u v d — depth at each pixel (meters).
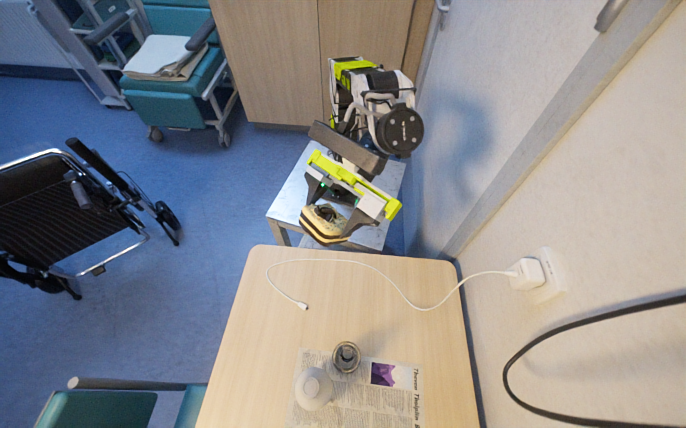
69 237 1.181
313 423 0.568
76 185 0.918
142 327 1.354
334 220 0.460
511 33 0.610
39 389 1.204
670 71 0.295
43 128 2.166
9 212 0.953
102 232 1.264
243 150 2.065
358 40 1.547
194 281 1.489
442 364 0.633
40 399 1.184
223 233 1.660
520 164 0.528
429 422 0.573
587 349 0.368
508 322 0.550
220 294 1.452
